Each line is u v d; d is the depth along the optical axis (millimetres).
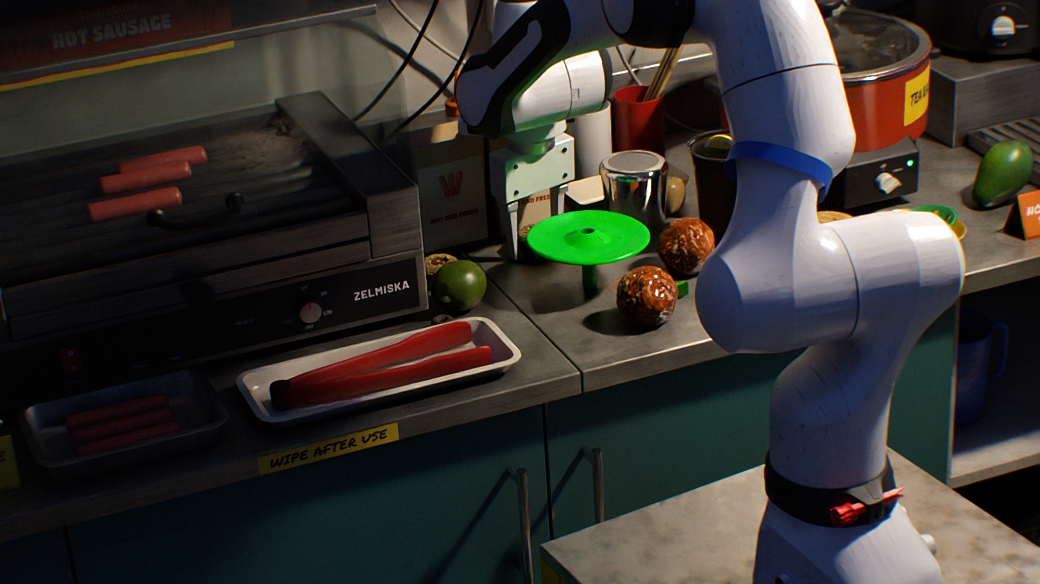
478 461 2237
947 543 2003
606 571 2001
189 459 2102
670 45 1868
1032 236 2433
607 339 2277
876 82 2461
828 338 1787
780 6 1788
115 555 2113
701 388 2311
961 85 2661
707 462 2362
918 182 2609
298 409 2180
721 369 2310
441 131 2500
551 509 2305
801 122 1771
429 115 2665
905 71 2475
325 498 2181
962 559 1976
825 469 1844
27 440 2094
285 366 2233
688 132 2820
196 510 2126
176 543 2134
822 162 1768
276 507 2162
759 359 2325
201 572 2162
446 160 2458
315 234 2246
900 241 1777
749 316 1745
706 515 2079
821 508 1855
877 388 1813
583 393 2251
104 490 2058
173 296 2208
